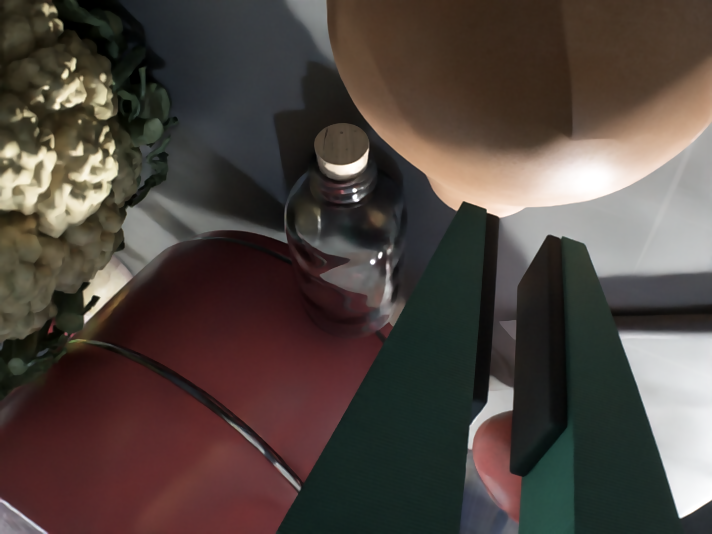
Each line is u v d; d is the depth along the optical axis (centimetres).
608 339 8.2
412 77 9.9
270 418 26.1
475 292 8.1
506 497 32.2
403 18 9.5
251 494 24.2
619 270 22.7
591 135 9.4
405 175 24.0
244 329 27.6
